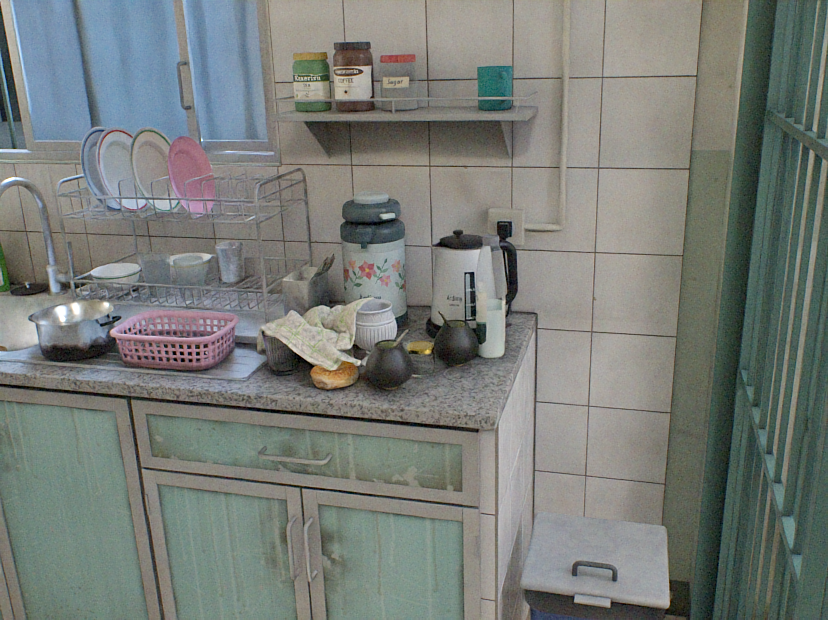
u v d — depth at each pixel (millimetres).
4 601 2005
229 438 1669
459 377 1652
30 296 2270
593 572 1676
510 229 1922
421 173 1983
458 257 1797
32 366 1775
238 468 1689
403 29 1885
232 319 1818
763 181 1659
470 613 1653
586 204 1904
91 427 1762
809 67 1595
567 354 2033
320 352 1644
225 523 1750
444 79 1898
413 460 1572
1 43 5206
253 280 2197
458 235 1831
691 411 2006
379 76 1934
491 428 1490
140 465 1771
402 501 1610
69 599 1950
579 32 1789
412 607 1692
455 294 1816
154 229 2226
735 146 1675
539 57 1827
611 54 1787
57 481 1838
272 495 1688
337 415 1604
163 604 1868
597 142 1853
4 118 5376
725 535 1927
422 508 1603
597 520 1854
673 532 2122
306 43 1954
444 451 1548
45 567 1936
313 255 2127
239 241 2170
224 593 1815
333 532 1684
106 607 1926
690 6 1717
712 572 1994
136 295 1968
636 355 1988
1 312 2298
